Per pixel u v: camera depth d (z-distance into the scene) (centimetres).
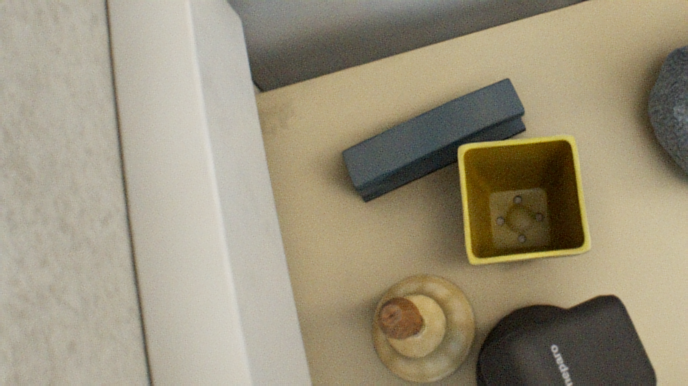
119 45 39.6
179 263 35.2
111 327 31.6
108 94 38.3
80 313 29.4
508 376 39.0
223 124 40.9
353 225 60.1
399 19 67.7
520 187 60.6
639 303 57.7
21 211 27.4
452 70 65.3
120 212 35.8
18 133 28.7
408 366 54.4
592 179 61.5
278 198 61.0
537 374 38.1
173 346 33.7
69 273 29.5
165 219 36.0
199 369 33.3
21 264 26.3
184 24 40.0
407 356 51.8
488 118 58.3
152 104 38.3
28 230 27.5
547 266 58.8
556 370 38.6
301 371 41.7
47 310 27.1
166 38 39.7
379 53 73.0
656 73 65.1
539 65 65.4
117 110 38.9
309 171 61.9
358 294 58.0
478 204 58.2
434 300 53.1
